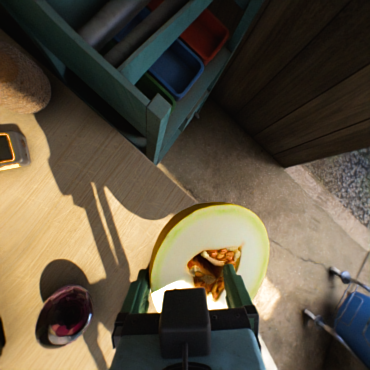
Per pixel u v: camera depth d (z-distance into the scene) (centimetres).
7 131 35.5
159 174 43.0
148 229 41.8
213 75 72.3
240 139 135.4
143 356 13.0
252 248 26.4
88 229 39.6
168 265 22.6
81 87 63.0
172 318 13.0
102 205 40.4
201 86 71.1
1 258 36.5
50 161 39.0
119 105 42.8
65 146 39.7
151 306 40.9
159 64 68.2
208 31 72.2
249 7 58.0
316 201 144.0
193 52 67.3
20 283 36.7
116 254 40.3
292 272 136.3
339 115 84.2
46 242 37.9
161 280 22.5
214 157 130.8
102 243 39.9
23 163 36.4
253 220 25.9
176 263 22.9
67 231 38.8
